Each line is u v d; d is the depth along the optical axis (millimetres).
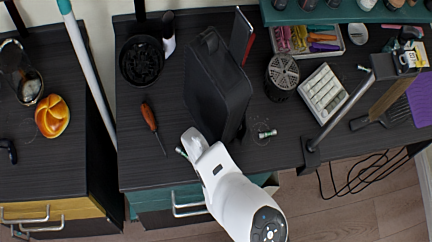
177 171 905
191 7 1005
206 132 903
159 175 896
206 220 1536
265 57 1049
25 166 854
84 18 954
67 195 848
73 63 969
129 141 915
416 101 1068
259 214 525
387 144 1004
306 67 1055
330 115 981
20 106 906
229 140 907
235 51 705
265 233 523
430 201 1790
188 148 697
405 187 1872
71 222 1163
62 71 956
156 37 1027
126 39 1014
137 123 934
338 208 1789
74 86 946
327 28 1096
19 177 842
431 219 1771
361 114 1026
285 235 537
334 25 1119
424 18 983
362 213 1794
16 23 846
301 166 976
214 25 1059
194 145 683
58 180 856
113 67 1191
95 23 982
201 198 1113
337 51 1087
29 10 872
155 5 970
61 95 933
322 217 1764
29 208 926
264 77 1026
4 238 1521
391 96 743
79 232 1363
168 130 938
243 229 528
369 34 1133
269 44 1066
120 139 914
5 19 873
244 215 534
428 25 1197
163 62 934
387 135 1014
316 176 1834
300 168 1019
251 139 958
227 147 943
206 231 1677
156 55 943
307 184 1814
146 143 919
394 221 1797
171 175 900
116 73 974
